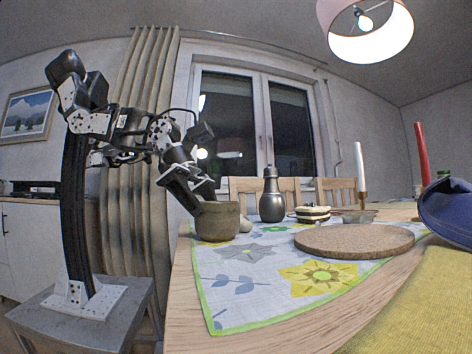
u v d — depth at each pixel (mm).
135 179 970
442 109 1699
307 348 61
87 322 268
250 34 1385
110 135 321
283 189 981
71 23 746
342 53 713
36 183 597
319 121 1863
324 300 101
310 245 210
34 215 532
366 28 515
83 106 327
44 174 877
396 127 2365
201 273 162
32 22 471
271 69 1664
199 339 71
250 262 194
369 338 54
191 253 231
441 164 1838
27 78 783
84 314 286
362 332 61
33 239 511
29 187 660
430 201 174
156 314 583
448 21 570
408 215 363
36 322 169
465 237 92
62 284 331
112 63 1122
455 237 105
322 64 1776
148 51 1053
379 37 619
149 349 590
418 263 112
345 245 190
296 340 68
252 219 586
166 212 1045
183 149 337
